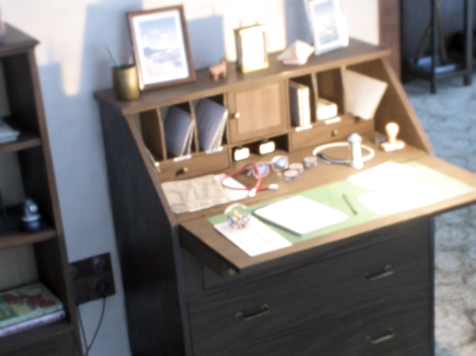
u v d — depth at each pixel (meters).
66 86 3.067
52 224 2.897
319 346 3.209
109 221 3.275
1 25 2.663
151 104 2.941
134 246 3.146
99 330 3.390
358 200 2.878
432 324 3.389
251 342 3.091
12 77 2.867
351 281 3.180
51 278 3.062
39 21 2.968
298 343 3.169
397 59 3.540
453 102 6.047
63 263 2.917
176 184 3.057
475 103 5.999
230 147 3.159
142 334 3.298
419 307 3.339
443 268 4.192
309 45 3.350
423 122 5.780
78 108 3.106
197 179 3.081
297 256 2.631
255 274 3.015
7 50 2.636
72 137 3.128
